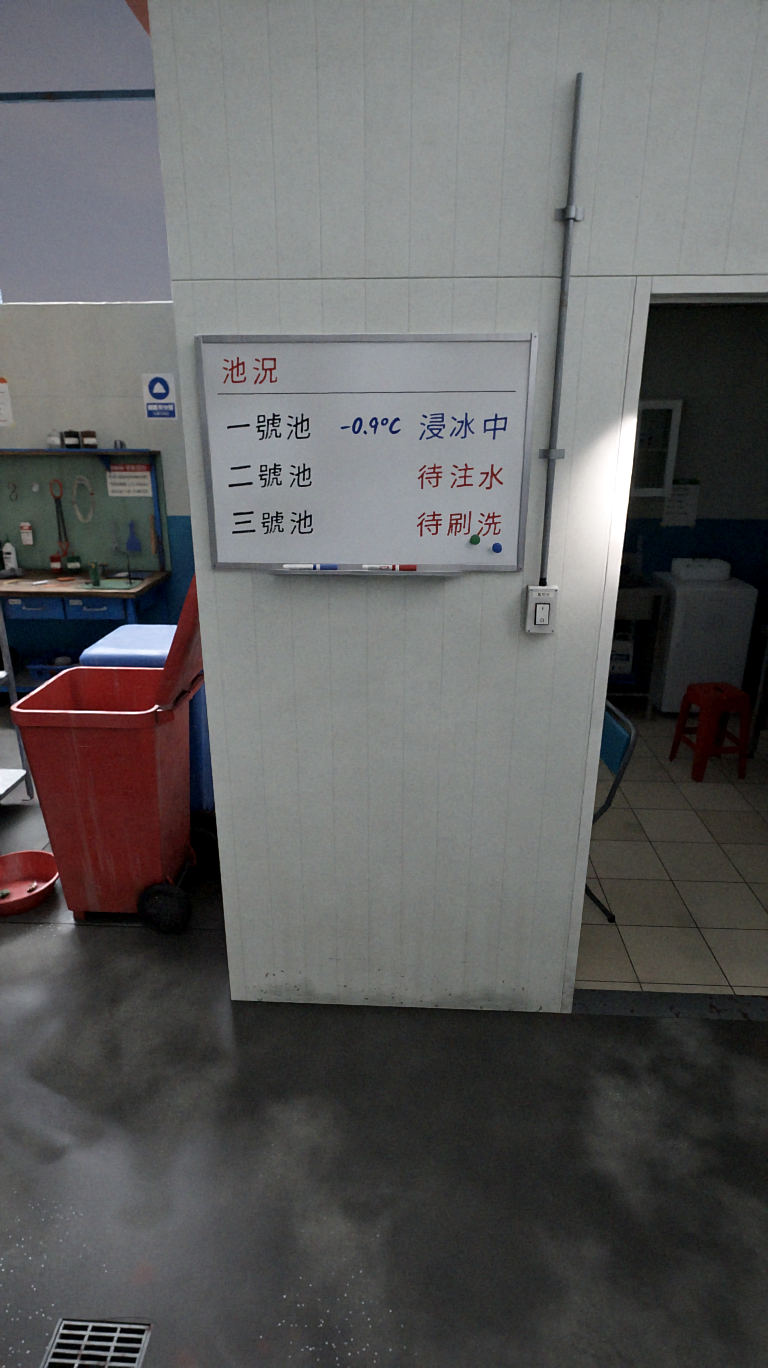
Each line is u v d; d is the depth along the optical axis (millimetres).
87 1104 1996
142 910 2636
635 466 4438
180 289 1680
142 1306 1537
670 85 1508
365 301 1669
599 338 1669
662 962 2529
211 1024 2265
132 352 4615
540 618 1842
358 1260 1622
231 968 2316
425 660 1945
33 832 3340
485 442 1744
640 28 1479
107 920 2743
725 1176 1805
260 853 2170
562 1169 1822
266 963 2303
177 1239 1664
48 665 4763
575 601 1873
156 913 2641
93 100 4269
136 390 4688
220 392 1737
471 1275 1594
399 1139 1899
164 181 1611
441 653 1937
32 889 2905
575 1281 1583
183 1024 2264
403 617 1910
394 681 1969
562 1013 2308
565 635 1903
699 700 3784
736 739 3906
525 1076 2083
